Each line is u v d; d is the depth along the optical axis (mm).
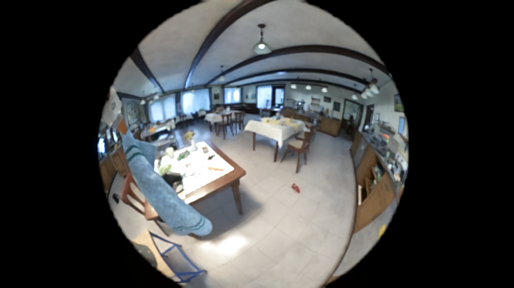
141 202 348
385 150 400
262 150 2397
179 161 692
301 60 1752
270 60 2183
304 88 4347
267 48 905
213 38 762
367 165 848
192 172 544
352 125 4053
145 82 1152
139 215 393
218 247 566
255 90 7111
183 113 4992
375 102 924
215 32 598
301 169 1737
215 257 443
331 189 1196
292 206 1061
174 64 1296
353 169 1528
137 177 86
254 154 2227
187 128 4395
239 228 815
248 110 7887
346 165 1711
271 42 1137
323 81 2945
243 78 4642
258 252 553
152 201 111
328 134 3864
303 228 751
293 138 3166
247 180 1515
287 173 1656
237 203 814
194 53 1203
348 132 4463
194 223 186
